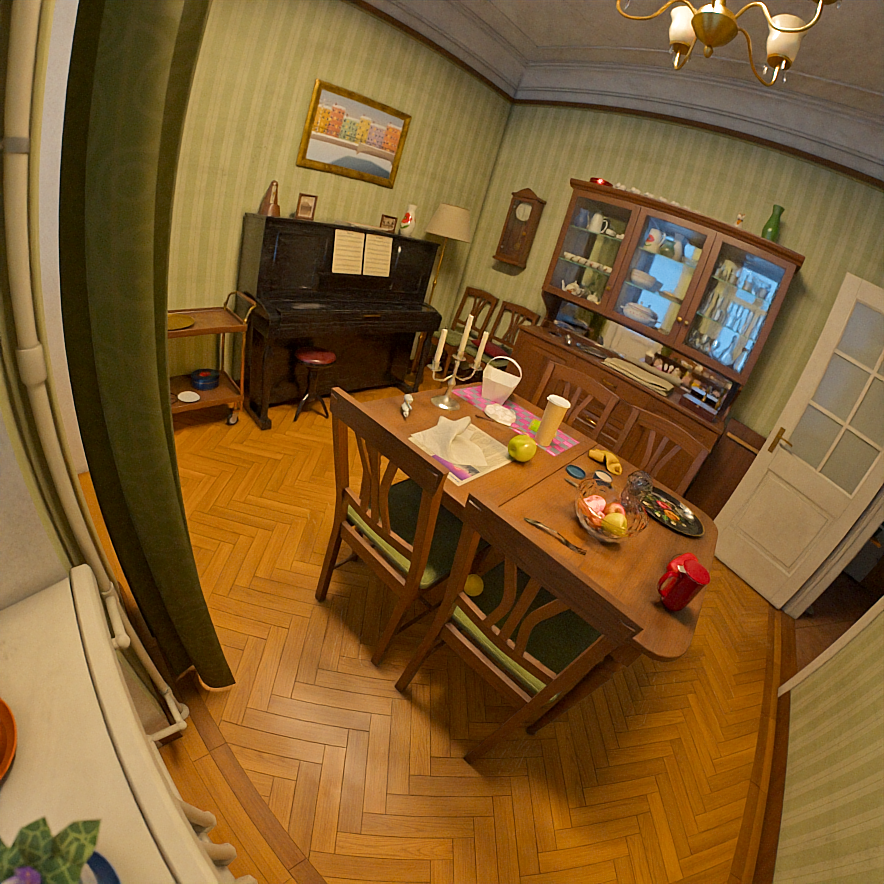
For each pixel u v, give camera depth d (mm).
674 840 790
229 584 1408
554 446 1515
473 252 3685
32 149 389
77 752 259
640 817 879
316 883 612
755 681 1450
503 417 1590
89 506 1443
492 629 893
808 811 665
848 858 415
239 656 1165
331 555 1367
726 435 2424
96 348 429
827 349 1647
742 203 1956
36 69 304
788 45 550
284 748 941
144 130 320
